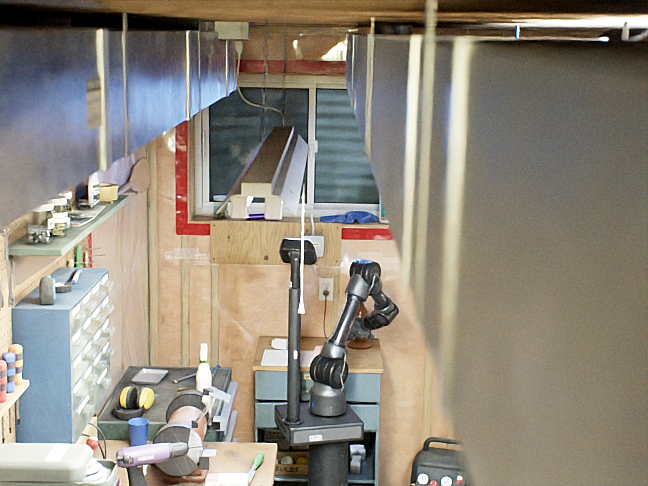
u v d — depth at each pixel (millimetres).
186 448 3250
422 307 733
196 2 1164
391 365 5293
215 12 1645
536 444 329
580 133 286
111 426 3921
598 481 259
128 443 3805
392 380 5312
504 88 411
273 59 5005
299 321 4203
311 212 5138
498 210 411
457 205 549
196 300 5234
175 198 5119
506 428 384
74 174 1365
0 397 2578
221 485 3222
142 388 4061
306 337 5228
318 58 4991
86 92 1424
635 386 231
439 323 623
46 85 1220
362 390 4782
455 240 554
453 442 5076
